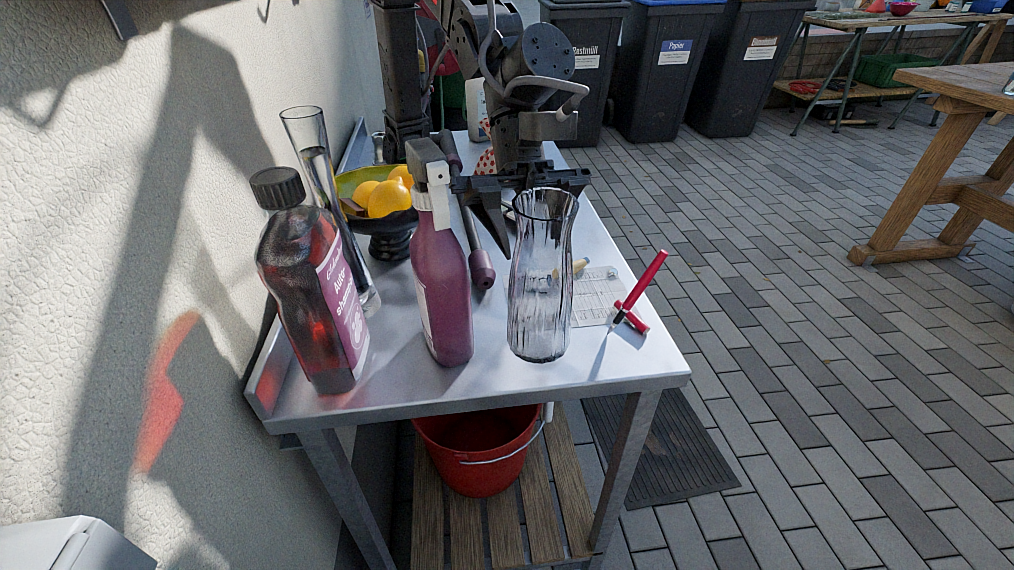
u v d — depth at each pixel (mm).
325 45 912
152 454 328
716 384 1472
